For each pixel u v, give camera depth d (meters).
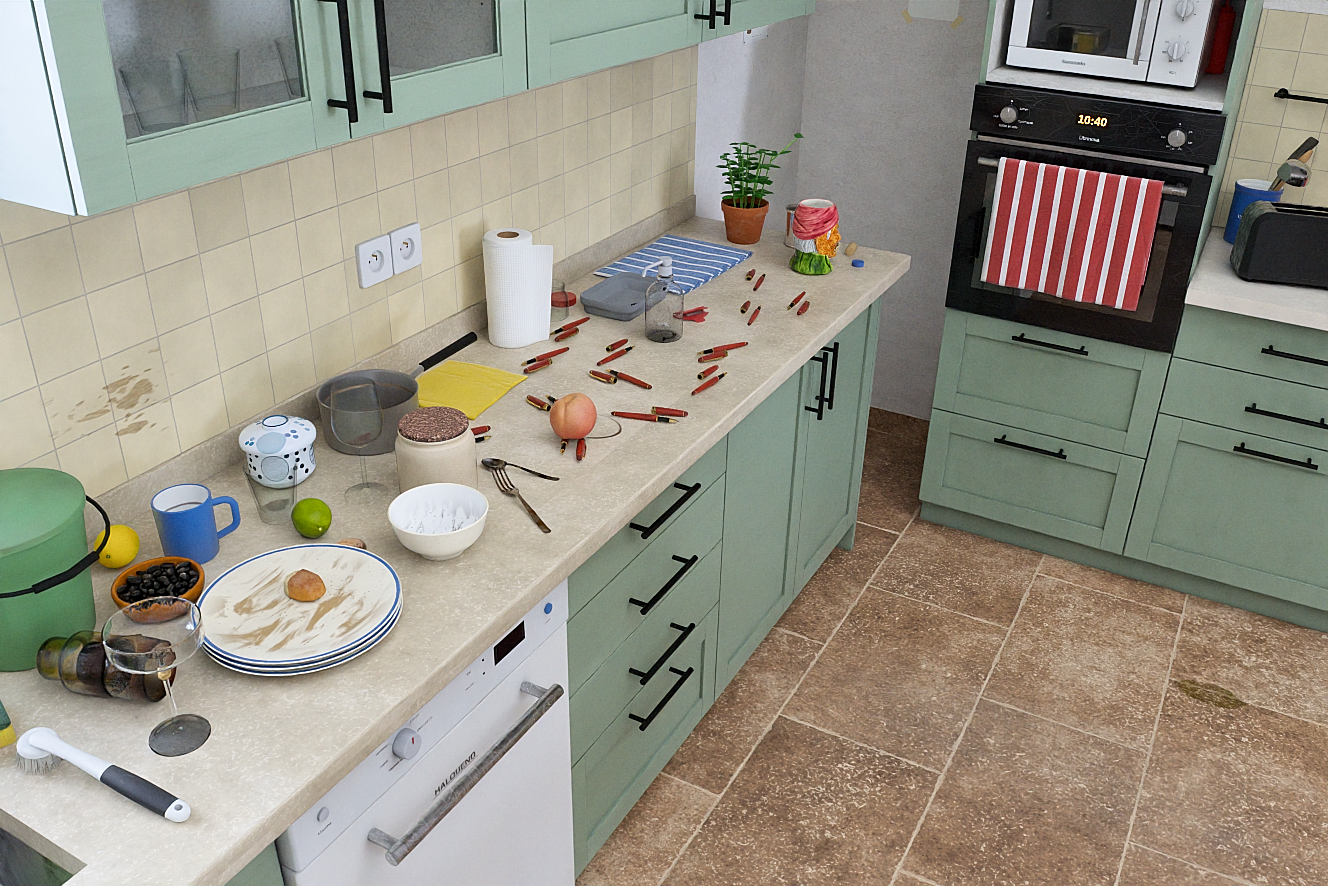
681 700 2.397
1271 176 3.068
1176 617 3.053
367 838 1.438
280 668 1.352
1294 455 2.797
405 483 1.740
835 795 2.457
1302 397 2.731
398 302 2.134
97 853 1.136
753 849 2.319
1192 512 2.995
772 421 2.468
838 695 2.749
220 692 1.361
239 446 1.856
